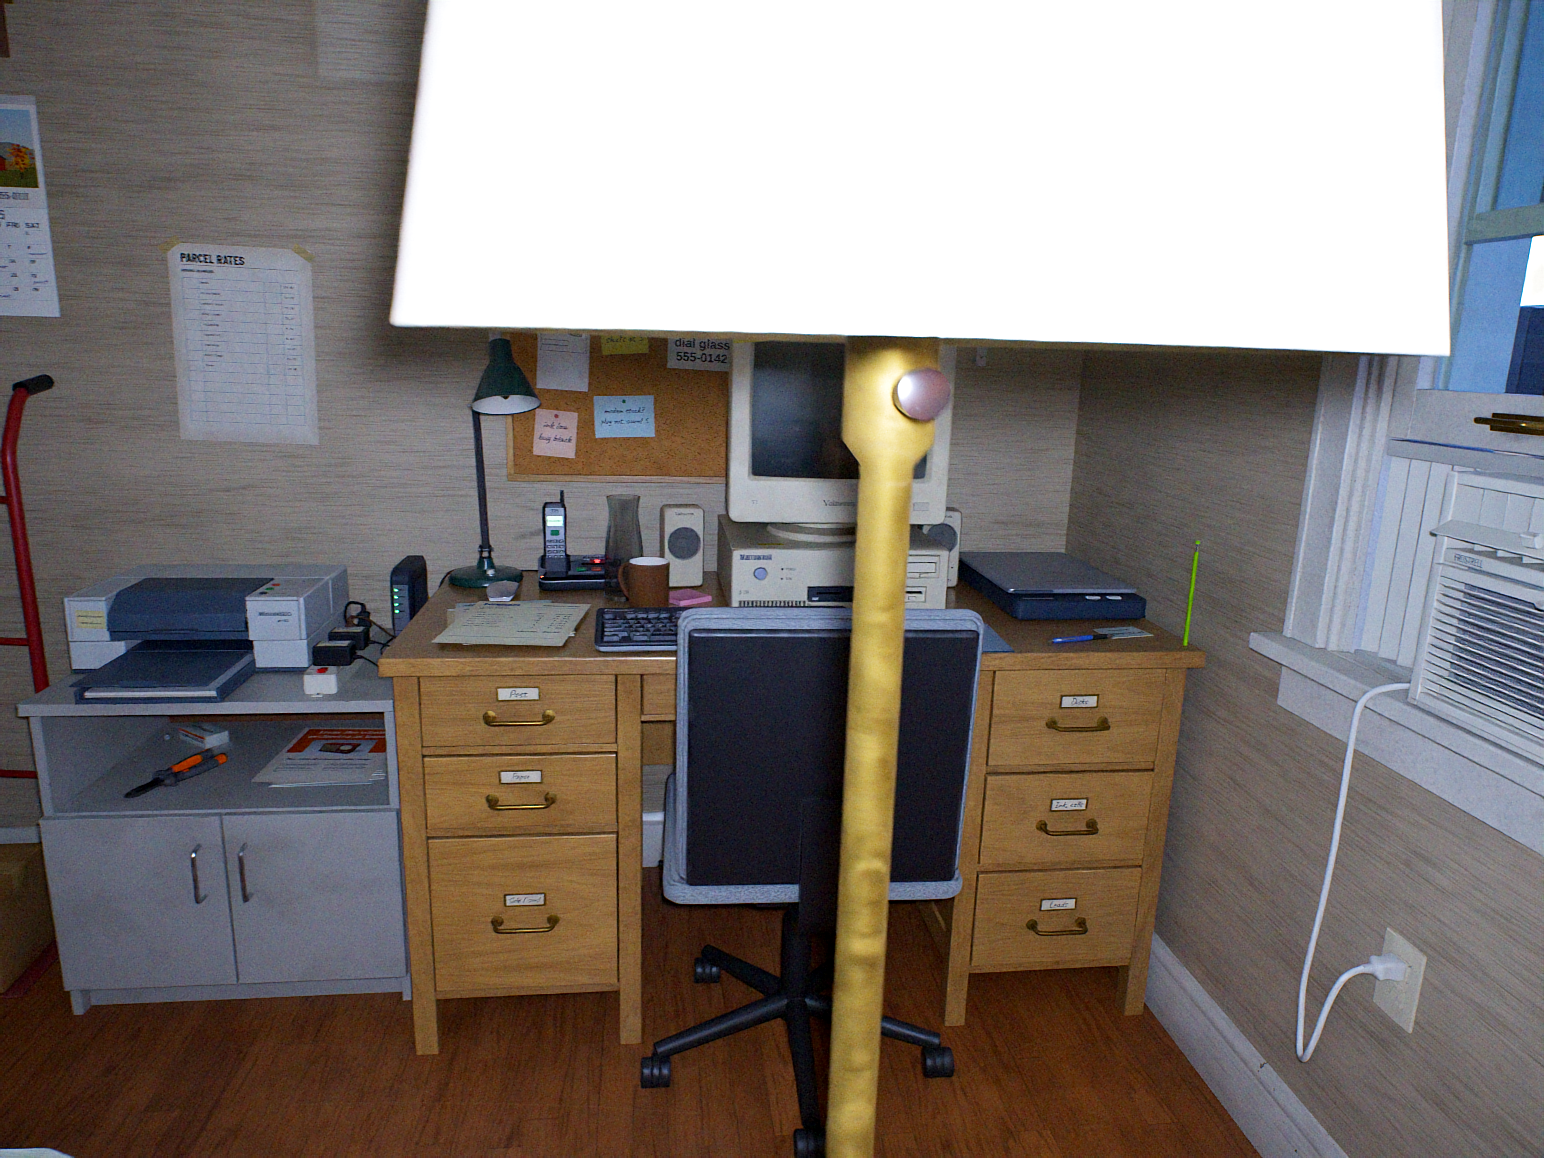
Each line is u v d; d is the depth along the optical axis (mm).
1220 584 1771
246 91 2003
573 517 2274
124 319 2070
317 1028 1858
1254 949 1669
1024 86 219
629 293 240
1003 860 1844
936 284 222
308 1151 1575
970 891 1855
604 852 1745
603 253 243
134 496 2150
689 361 2215
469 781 1686
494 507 2247
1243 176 230
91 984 1840
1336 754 1471
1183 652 1765
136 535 2169
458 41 283
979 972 1902
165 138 2004
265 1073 1739
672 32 233
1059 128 220
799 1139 1569
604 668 1644
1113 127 221
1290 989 1574
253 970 1871
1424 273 269
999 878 1852
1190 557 1869
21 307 2036
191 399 2118
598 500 2272
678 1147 1607
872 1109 480
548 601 1957
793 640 1361
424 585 2131
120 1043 1800
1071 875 1869
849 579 1889
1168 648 1781
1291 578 1540
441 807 1691
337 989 1952
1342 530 1453
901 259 223
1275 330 236
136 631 1859
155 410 2117
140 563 2183
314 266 2091
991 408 2333
